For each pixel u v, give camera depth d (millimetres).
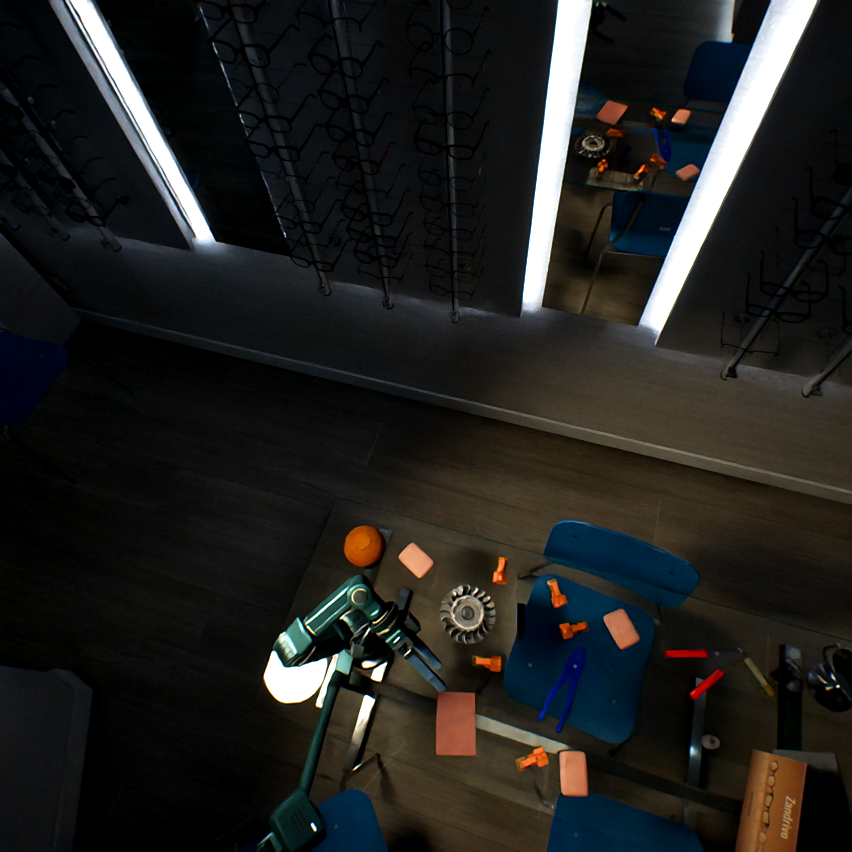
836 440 2095
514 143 1349
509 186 1457
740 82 1179
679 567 1547
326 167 1583
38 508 2596
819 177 1206
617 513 2447
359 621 1349
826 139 1138
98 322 3083
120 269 2565
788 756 1375
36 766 1885
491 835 1931
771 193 1268
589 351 2077
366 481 2578
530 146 1344
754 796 1318
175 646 2277
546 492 2509
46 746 1944
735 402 2079
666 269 1651
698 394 2103
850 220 1267
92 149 1803
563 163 1458
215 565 2427
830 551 2325
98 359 2988
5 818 1731
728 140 1286
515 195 1475
